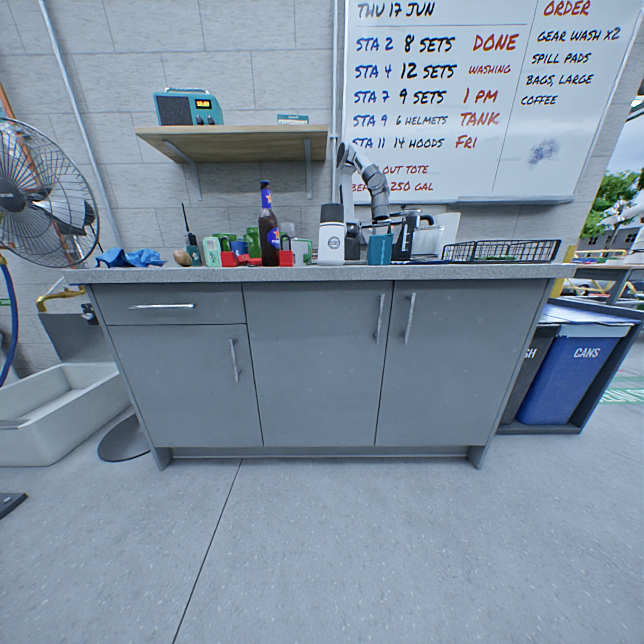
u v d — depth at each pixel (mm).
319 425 781
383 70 846
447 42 817
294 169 976
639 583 557
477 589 550
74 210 668
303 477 841
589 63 837
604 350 881
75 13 801
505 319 630
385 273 544
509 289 597
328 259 570
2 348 1316
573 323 821
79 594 549
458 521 693
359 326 639
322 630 491
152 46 832
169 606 528
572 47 821
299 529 678
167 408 755
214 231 1072
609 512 713
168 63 850
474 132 916
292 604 529
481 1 778
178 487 809
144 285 597
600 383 943
